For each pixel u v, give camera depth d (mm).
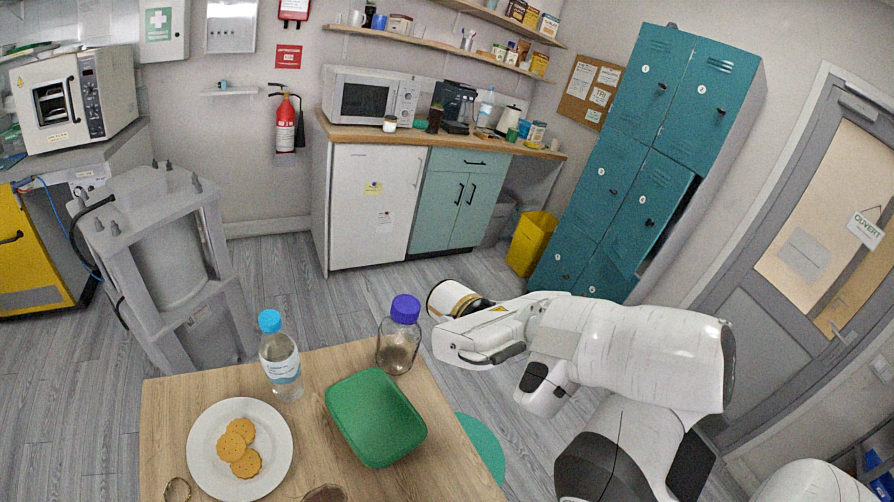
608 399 255
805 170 820
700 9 1032
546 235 2026
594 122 1872
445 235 2034
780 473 147
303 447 429
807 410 807
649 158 1178
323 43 1404
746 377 1167
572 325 254
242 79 1310
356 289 1775
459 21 1650
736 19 886
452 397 1358
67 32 575
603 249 1467
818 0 465
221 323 1074
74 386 736
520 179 2521
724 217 1250
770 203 1010
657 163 1129
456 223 2010
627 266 1280
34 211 640
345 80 1224
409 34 1493
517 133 1849
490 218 2252
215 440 379
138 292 612
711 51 801
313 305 1594
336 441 455
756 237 1105
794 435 850
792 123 823
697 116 943
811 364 832
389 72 1660
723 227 1262
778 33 725
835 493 86
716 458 1217
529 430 1286
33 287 721
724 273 1279
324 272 1747
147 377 954
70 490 446
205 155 1452
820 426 727
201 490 311
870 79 399
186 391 426
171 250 719
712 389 155
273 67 1358
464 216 2004
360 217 1626
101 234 503
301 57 1397
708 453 1241
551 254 1804
